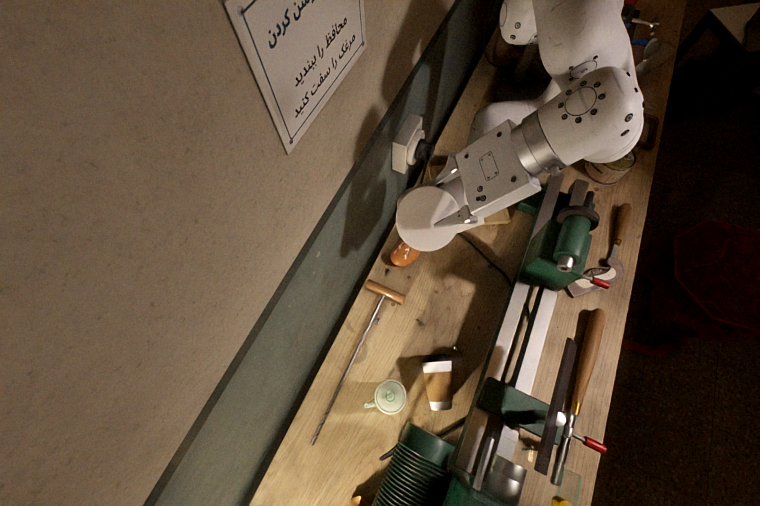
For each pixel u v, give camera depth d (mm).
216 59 217
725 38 1712
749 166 1932
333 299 697
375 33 406
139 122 187
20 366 180
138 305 237
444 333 761
